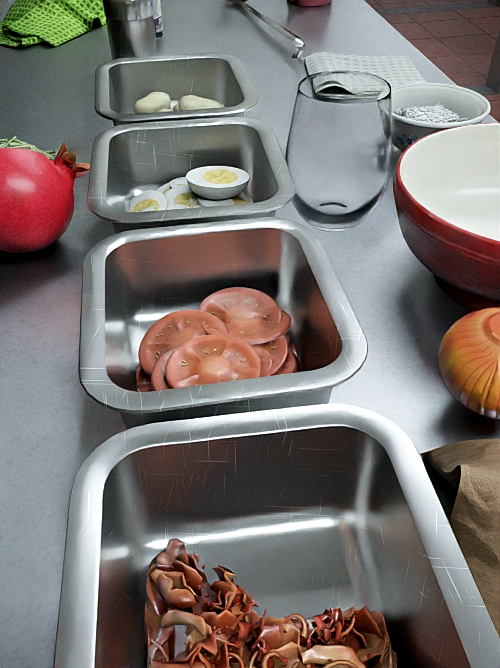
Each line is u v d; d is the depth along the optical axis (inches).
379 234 22.11
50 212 19.65
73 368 17.18
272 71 34.44
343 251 21.33
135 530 12.77
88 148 27.46
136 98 29.04
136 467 12.09
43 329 18.42
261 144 22.00
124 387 15.54
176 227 17.75
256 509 13.32
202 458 12.31
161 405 12.68
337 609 11.07
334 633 10.78
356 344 14.00
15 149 19.24
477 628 9.34
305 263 16.72
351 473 12.90
